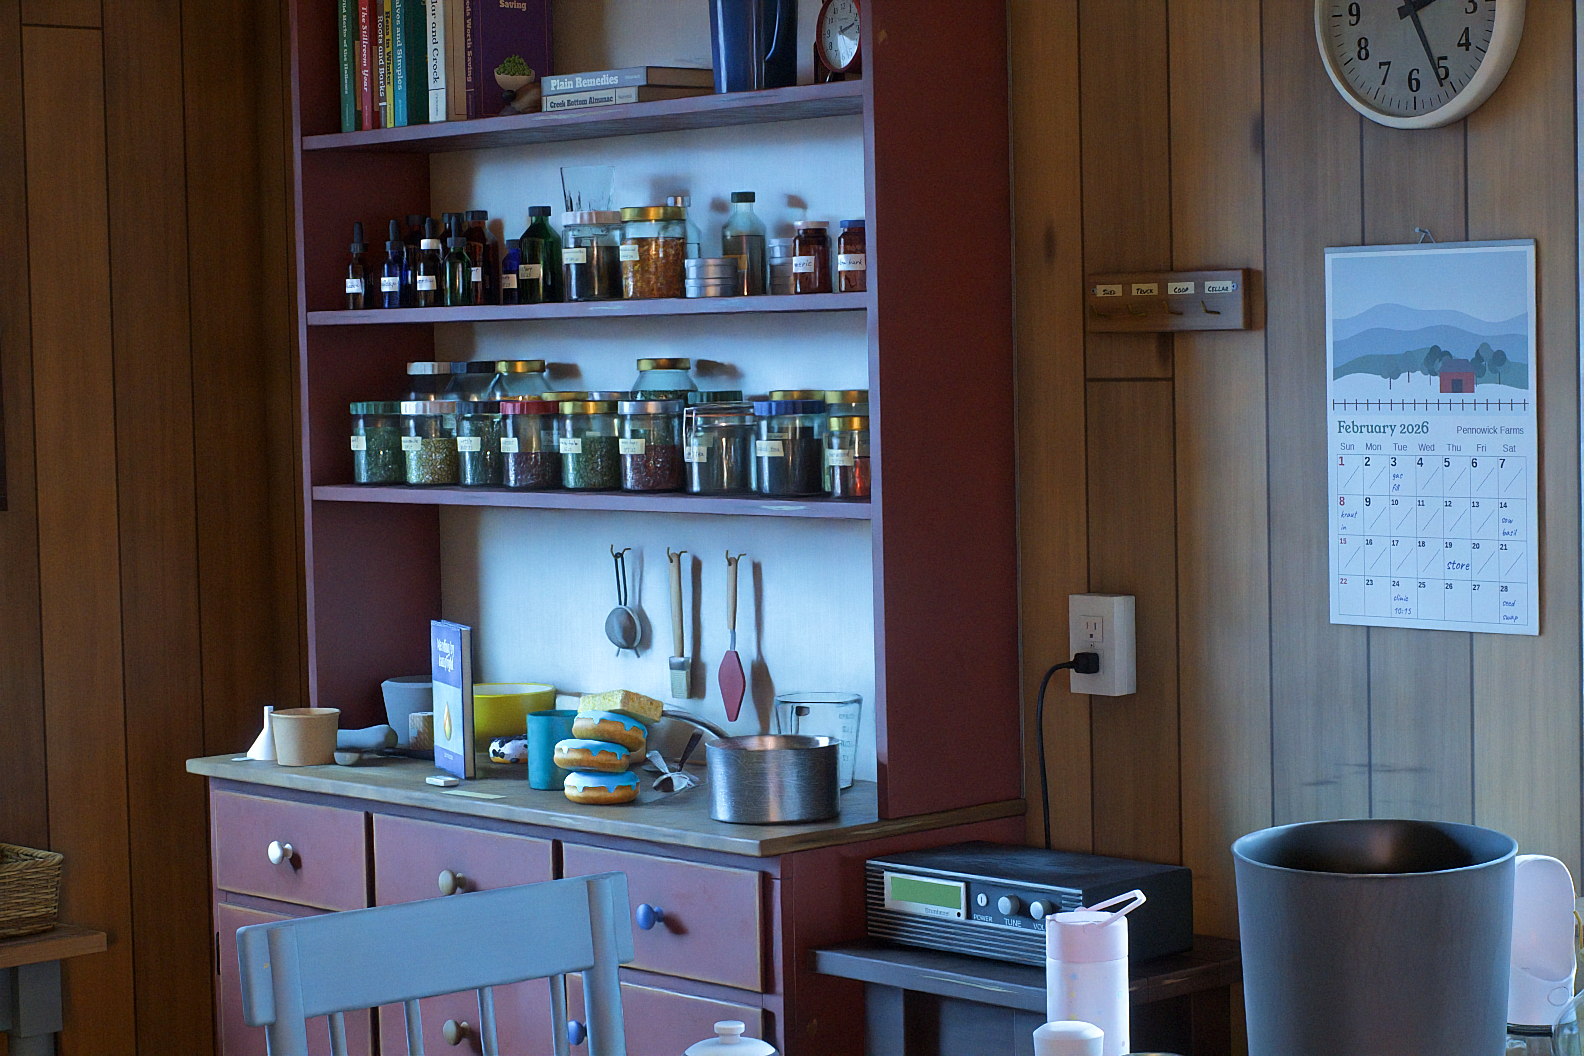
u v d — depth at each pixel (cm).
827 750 400.6
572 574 478.4
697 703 459.9
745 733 453.0
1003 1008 375.2
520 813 418.7
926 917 382.8
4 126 502.1
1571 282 354.0
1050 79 407.0
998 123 410.1
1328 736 381.1
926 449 403.2
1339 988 232.6
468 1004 433.1
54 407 509.1
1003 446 412.1
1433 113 361.8
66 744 512.0
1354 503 376.1
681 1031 402.1
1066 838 411.8
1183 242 393.0
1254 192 384.8
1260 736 388.5
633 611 466.7
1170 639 397.8
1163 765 399.6
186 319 524.4
